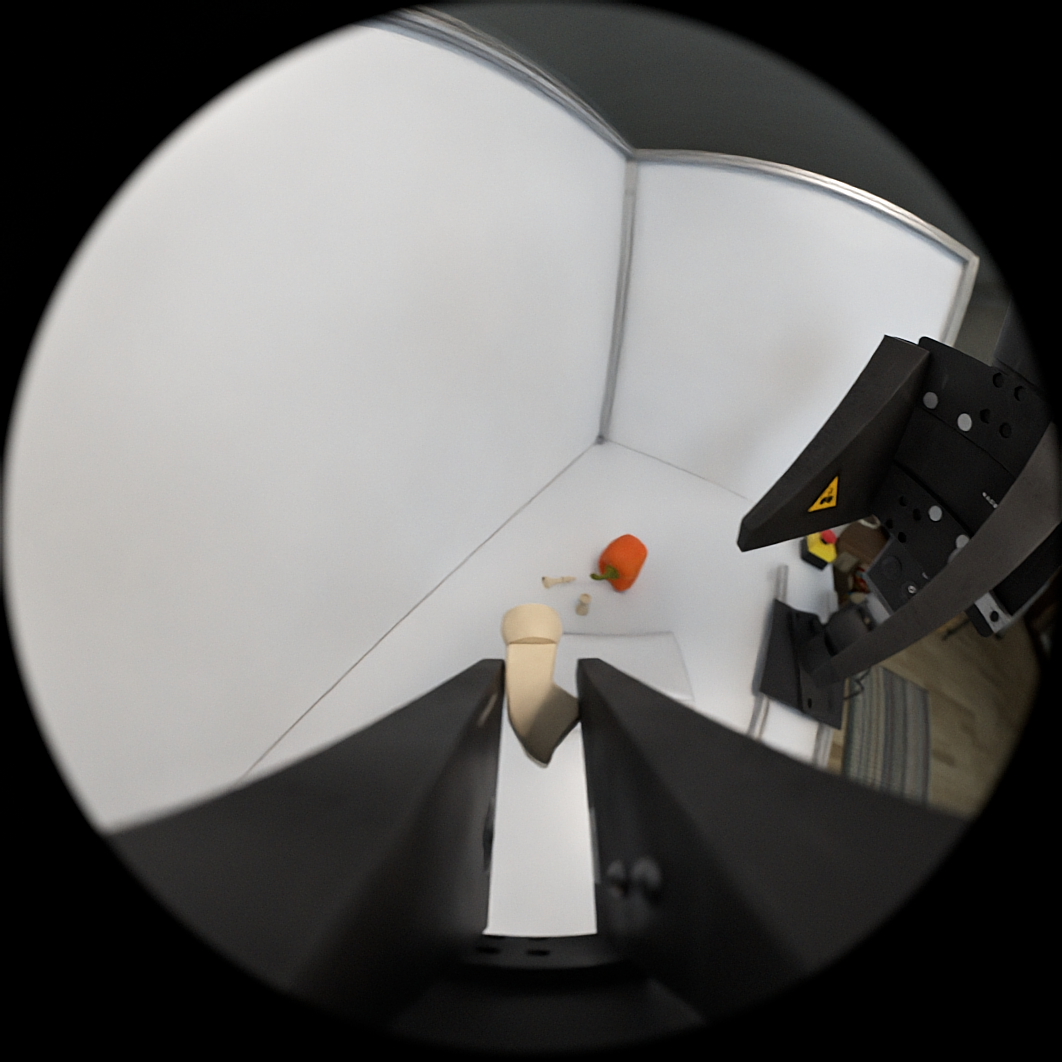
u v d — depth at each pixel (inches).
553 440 23.65
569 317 17.49
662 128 32.61
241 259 3.69
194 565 5.99
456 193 7.18
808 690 11.56
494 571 19.93
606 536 22.17
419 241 7.61
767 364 17.62
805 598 17.46
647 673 13.50
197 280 3.02
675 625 16.93
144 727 3.91
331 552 11.14
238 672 8.22
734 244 13.20
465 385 13.53
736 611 17.30
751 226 11.45
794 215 8.88
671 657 14.47
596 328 21.01
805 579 18.69
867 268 7.75
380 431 10.88
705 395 22.72
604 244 16.05
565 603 18.25
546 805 10.29
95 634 2.63
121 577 3.60
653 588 18.90
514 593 18.75
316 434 8.61
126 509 3.55
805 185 6.69
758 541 3.31
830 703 10.68
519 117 5.79
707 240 14.16
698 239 14.49
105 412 2.30
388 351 9.40
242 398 5.86
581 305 17.86
